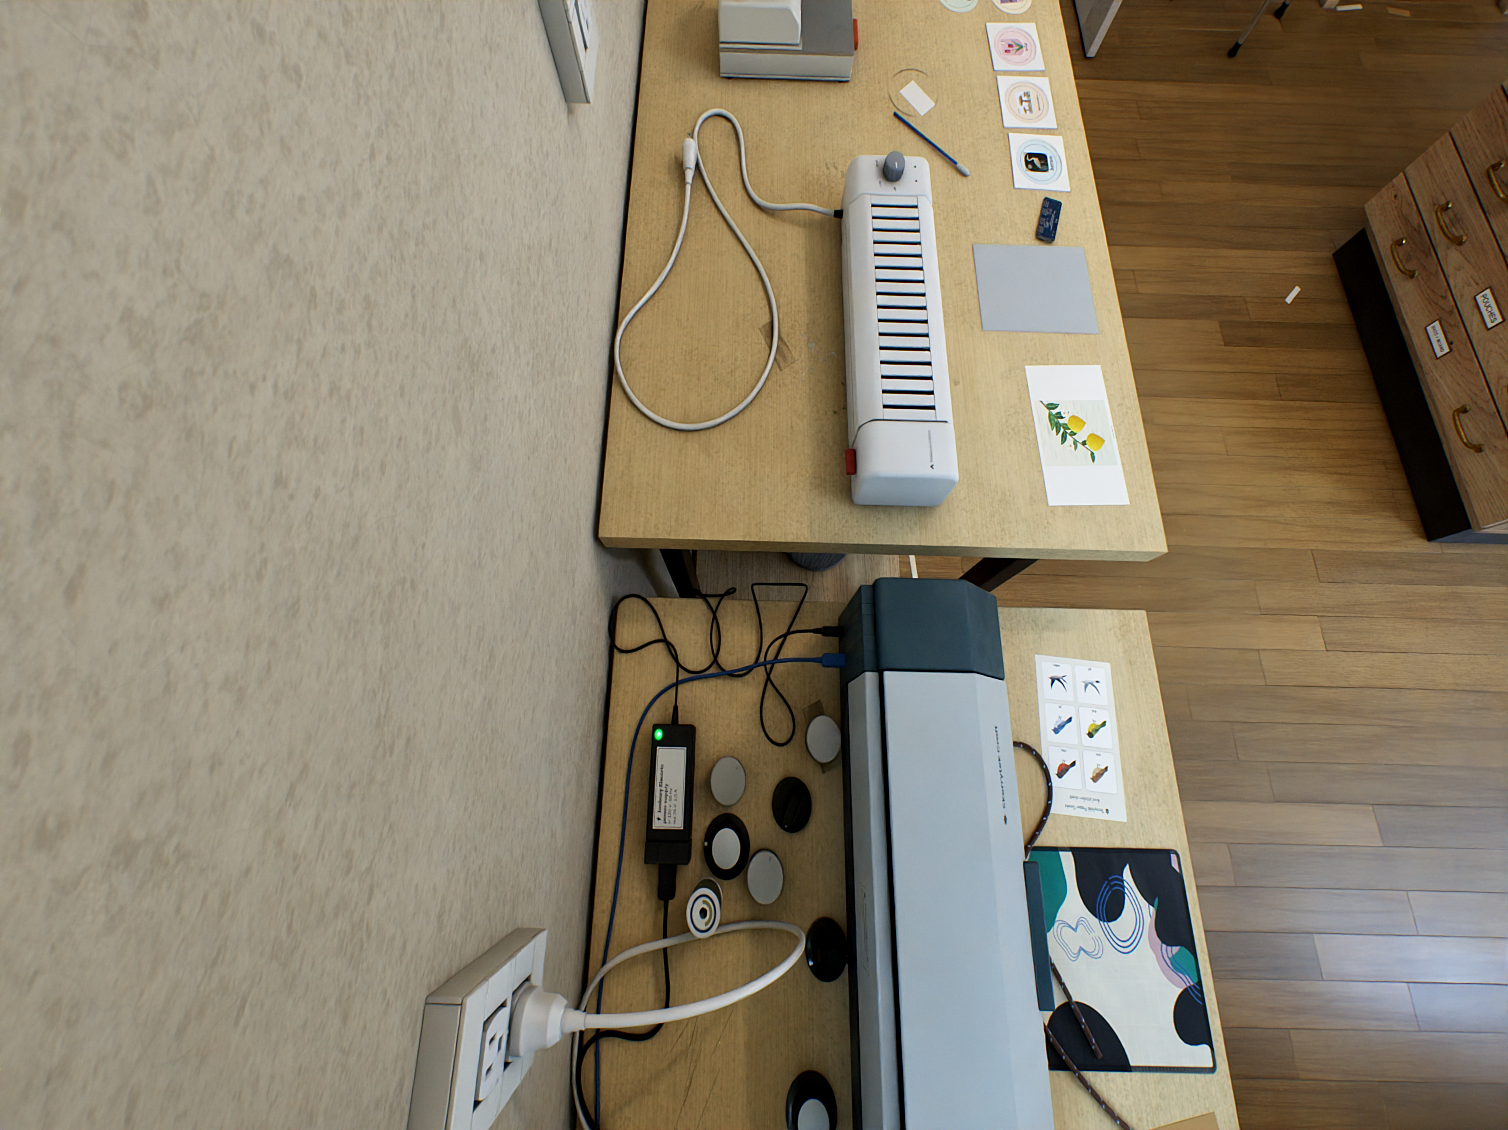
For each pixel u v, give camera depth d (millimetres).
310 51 198
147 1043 149
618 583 679
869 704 477
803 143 699
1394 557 1500
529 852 411
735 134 702
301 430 197
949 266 651
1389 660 1424
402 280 252
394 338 247
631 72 708
